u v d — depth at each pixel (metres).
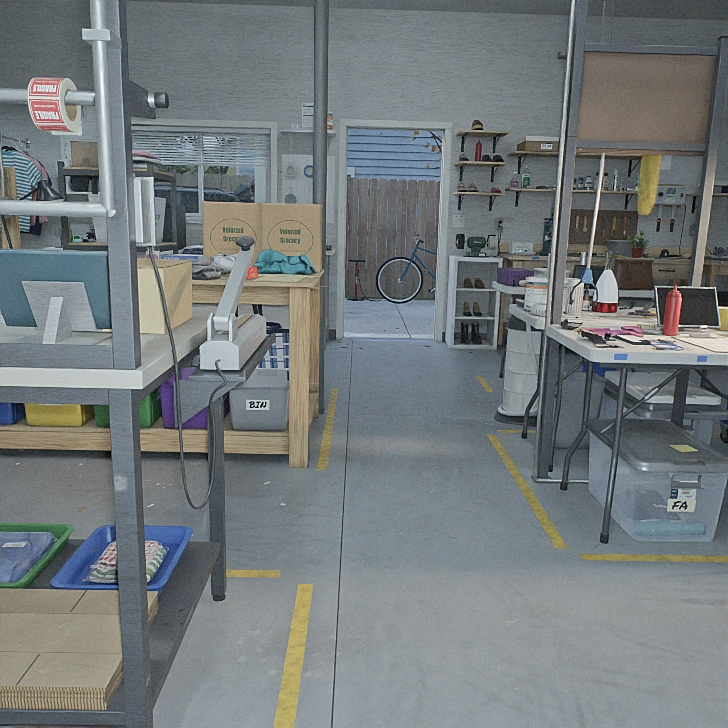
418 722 1.592
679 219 6.540
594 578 2.268
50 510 2.678
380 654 1.839
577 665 1.815
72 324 1.383
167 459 3.277
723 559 2.423
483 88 6.272
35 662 1.352
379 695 1.679
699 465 2.445
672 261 6.013
